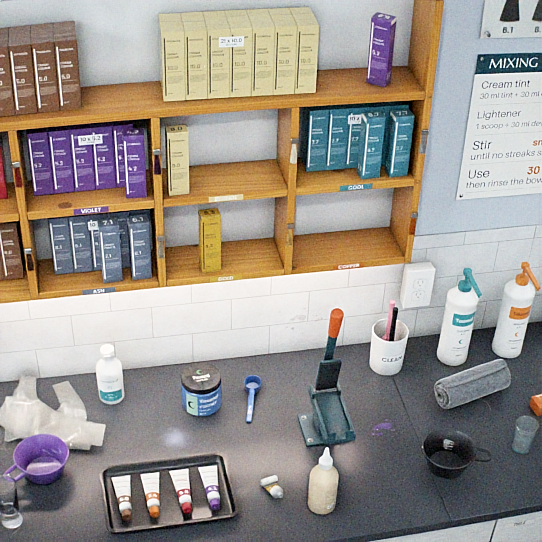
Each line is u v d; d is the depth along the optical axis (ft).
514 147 7.906
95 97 6.735
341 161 7.398
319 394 7.866
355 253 7.838
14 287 7.390
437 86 7.443
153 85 6.887
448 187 8.046
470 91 7.524
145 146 7.255
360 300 8.570
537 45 7.378
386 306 8.671
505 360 8.747
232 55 6.569
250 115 7.269
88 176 7.056
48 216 6.956
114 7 6.550
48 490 7.449
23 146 7.051
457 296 8.281
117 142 6.939
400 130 7.135
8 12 6.412
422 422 8.134
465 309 8.278
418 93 6.927
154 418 8.095
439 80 7.414
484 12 7.098
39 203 6.992
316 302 8.486
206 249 7.456
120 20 6.616
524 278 8.342
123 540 7.109
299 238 7.974
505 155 7.938
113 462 7.704
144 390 8.346
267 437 7.968
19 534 7.101
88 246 7.421
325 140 7.260
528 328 9.097
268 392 8.372
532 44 7.365
